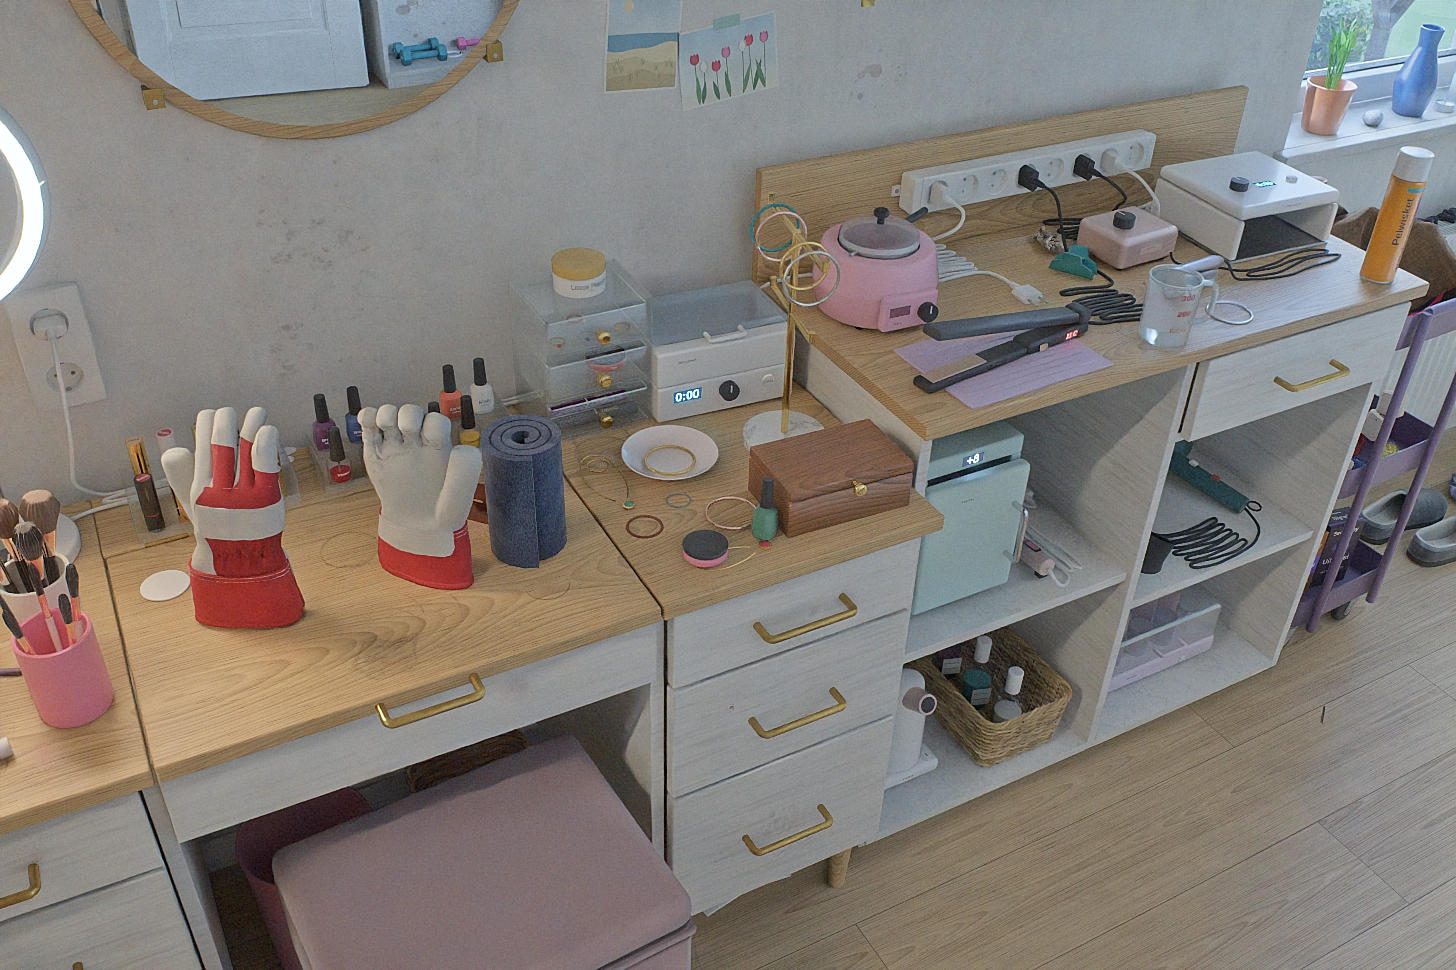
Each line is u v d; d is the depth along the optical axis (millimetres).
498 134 1625
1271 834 2160
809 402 1801
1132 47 2054
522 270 1744
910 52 1857
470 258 1697
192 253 1519
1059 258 1946
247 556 1334
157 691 1310
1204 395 1811
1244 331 1796
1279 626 2359
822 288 1764
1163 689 2329
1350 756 2309
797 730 1699
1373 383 2054
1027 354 1714
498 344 1787
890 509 1597
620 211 1768
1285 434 2236
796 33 1752
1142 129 2068
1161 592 2094
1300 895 2058
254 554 1336
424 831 1530
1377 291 1914
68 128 1383
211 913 1588
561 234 1743
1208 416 1843
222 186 1495
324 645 1373
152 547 1500
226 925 1961
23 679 1317
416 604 1432
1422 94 2497
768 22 1721
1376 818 2192
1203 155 2180
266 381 1650
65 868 1250
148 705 1293
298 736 1288
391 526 1425
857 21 1787
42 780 1209
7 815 1174
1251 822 2180
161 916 1342
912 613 1889
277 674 1336
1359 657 2526
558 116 1651
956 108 1950
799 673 1637
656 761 1628
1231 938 1989
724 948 1957
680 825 1686
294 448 1667
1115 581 2010
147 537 1515
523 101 1618
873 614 1646
